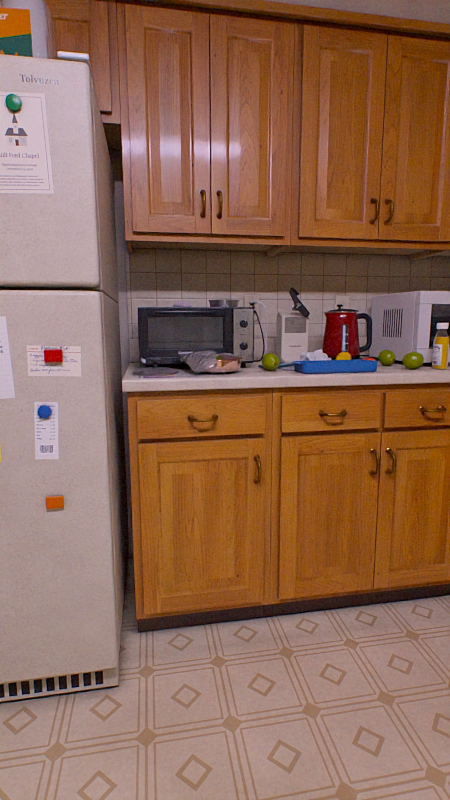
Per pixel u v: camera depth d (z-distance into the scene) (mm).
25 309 1078
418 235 1743
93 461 1165
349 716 1233
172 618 1587
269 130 1589
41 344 1097
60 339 1103
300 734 1180
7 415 1109
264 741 1160
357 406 1479
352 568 1581
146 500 1402
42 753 1130
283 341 1807
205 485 1430
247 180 1598
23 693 1273
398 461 1547
